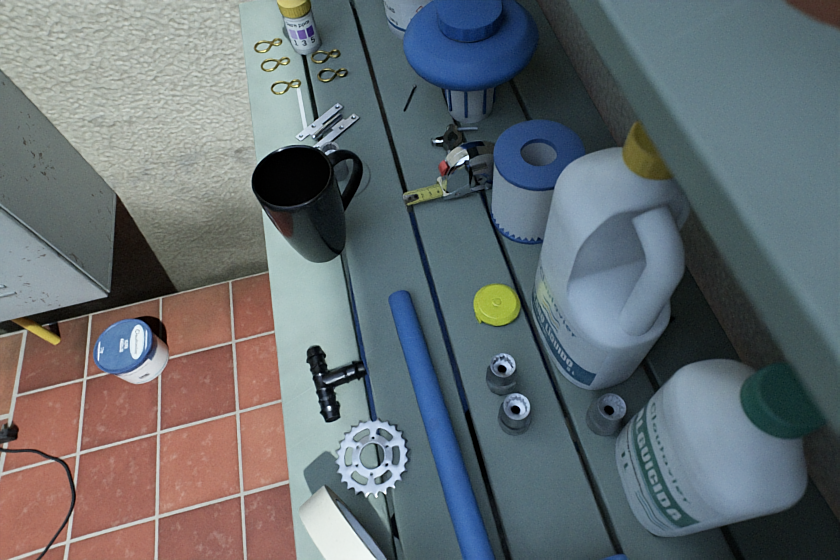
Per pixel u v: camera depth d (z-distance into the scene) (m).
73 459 1.387
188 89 1.053
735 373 0.335
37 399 1.476
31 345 1.559
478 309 0.581
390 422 0.540
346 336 0.591
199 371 1.476
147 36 0.950
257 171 0.555
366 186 0.693
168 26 0.943
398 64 0.802
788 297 0.141
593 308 0.441
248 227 1.430
